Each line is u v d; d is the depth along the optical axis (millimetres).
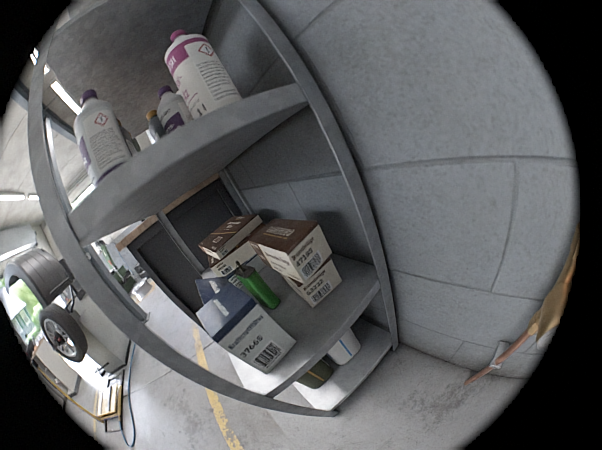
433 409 185
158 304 1898
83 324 745
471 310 203
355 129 254
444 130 148
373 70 171
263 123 245
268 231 431
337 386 423
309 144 355
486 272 160
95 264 1343
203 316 265
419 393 284
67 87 119
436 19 63
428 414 179
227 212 1013
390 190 269
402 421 217
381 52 146
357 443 212
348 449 198
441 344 321
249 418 447
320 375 441
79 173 2765
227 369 766
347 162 270
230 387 183
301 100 226
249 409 497
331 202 413
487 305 163
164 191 280
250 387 241
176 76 207
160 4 134
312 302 370
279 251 329
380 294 464
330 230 486
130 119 482
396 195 264
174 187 327
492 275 149
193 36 182
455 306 242
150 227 763
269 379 248
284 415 435
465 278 204
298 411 263
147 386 672
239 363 305
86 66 129
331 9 137
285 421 404
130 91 347
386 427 228
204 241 706
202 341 1049
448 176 173
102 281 112
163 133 382
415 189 229
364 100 211
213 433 359
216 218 982
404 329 455
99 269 1372
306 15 165
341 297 360
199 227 934
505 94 53
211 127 171
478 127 107
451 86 109
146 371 831
